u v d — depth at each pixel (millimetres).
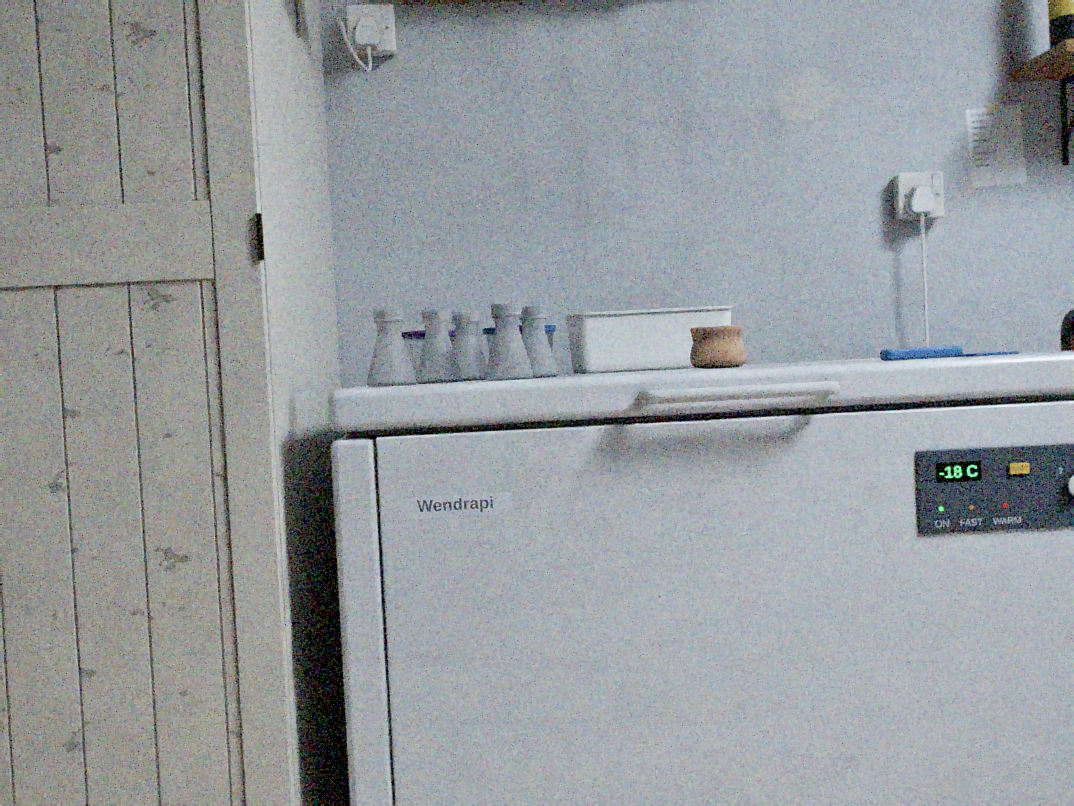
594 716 1421
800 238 2050
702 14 2029
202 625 1396
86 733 1395
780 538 1422
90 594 1390
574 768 1422
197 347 1385
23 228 1369
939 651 1434
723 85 2034
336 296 2023
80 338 1379
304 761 1489
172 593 1394
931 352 1518
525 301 2038
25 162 1370
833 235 2051
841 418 1420
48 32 1366
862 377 1415
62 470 1384
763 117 2039
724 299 2049
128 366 1383
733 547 1420
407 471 1402
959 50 2049
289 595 1442
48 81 1368
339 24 1811
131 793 1400
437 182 2023
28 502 1384
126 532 1389
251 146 1375
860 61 2043
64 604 1389
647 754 1425
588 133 2030
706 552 1419
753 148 2040
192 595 1395
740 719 1428
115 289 1379
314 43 1914
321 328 1824
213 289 1383
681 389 1370
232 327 1382
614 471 1412
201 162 1378
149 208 1373
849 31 2040
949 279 2062
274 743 1400
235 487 1388
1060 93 2059
